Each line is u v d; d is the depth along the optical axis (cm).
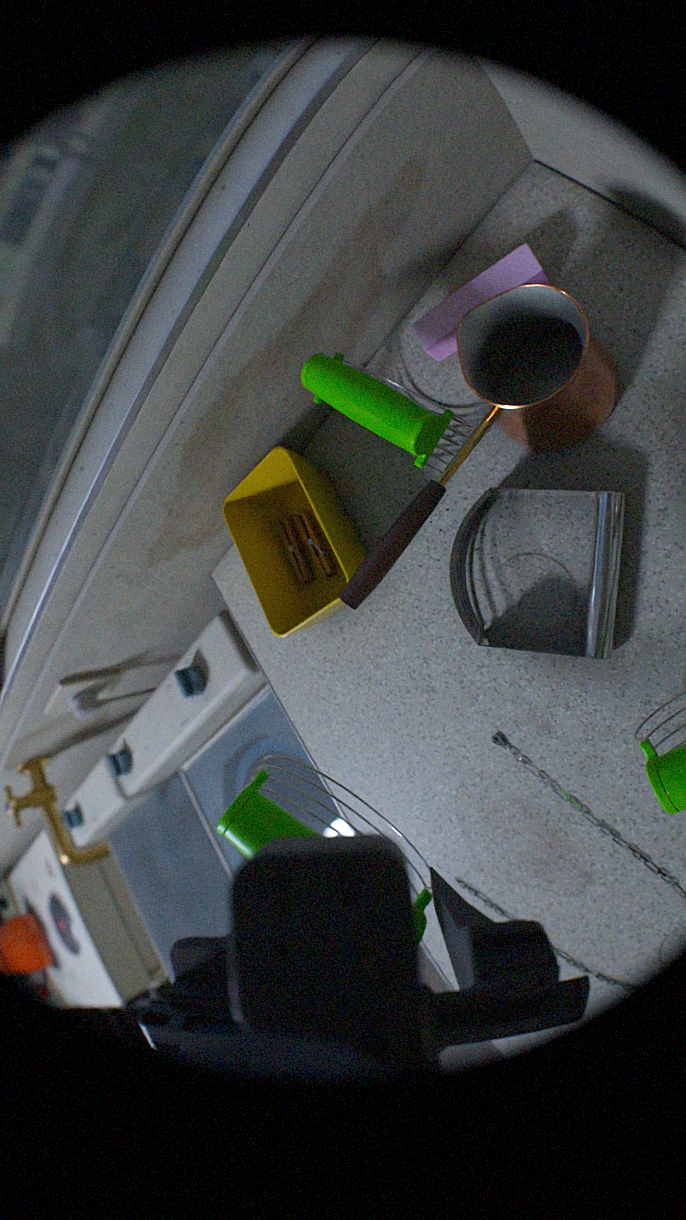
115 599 49.2
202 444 38.6
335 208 28.0
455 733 36.5
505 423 30.4
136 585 49.3
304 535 44.2
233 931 10.5
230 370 34.2
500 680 34.3
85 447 39.0
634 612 28.8
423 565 38.1
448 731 36.9
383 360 40.2
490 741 34.8
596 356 25.7
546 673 32.3
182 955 16.2
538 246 31.8
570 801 31.1
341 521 40.1
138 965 87.3
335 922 10.4
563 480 31.5
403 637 39.3
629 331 28.5
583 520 30.8
